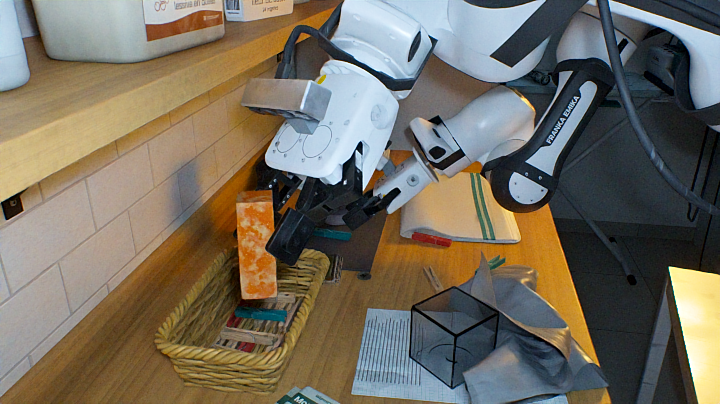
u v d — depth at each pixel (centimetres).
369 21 44.8
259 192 47.2
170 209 91.9
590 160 288.3
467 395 67.1
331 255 95.1
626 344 217.8
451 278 91.2
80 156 31.6
